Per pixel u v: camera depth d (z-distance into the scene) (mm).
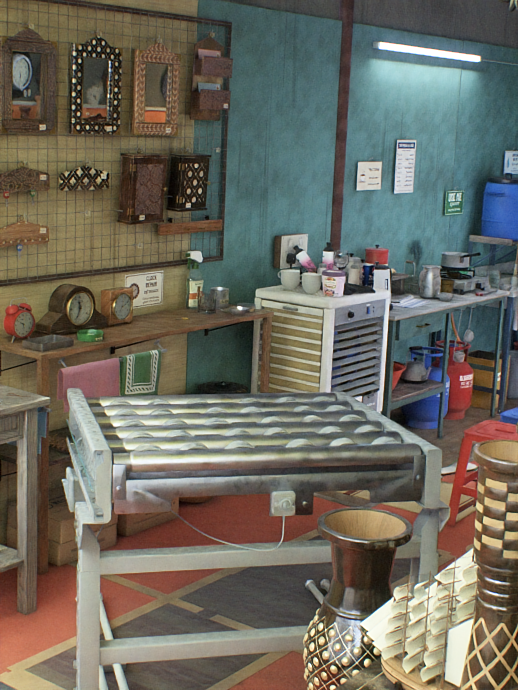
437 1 6569
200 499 5053
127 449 3229
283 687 3478
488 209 7124
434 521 3367
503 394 6820
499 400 6841
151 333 4525
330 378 5237
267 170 5486
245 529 4780
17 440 3797
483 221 7185
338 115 5895
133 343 4738
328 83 5779
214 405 3787
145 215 4720
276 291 5341
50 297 4434
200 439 3290
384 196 6381
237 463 3147
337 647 2527
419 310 5838
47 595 4054
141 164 4635
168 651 3227
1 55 4051
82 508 3172
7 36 4054
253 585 4215
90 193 4579
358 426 3568
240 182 5335
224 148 5179
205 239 5196
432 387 6107
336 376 5451
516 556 1623
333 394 4052
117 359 4302
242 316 4990
